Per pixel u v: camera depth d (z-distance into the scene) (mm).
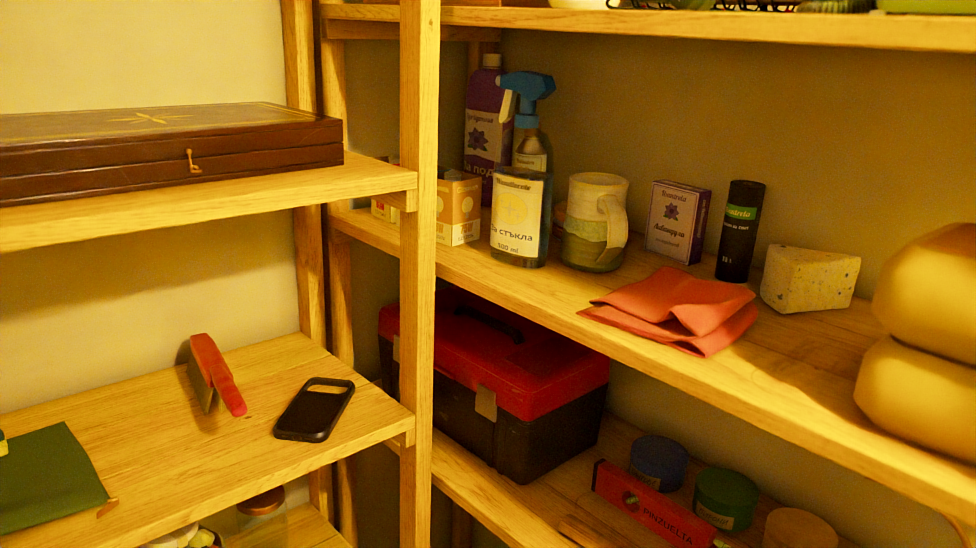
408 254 923
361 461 1442
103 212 641
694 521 931
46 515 748
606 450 1167
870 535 961
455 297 1309
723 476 1032
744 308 792
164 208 670
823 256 839
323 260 1222
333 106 1124
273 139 807
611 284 909
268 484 852
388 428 964
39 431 912
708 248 1061
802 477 1021
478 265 958
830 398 647
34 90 870
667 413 1187
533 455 1050
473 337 1152
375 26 1113
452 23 838
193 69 991
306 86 1066
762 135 961
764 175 970
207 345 1040
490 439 1081
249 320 1169
